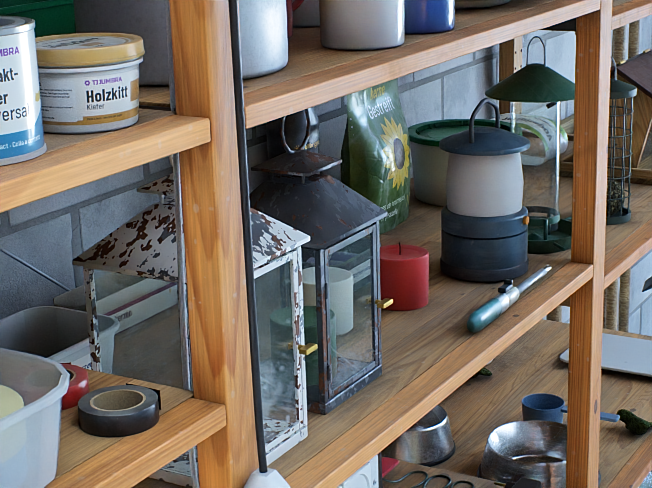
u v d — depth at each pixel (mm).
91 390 1070
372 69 1178
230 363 1034
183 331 1075
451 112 2569
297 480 1190
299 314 1237
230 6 962
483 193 1681
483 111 2701
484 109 2704
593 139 1729
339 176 2217
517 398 2401
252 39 1118
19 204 810
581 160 1745
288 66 1193
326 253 1287
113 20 1099
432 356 1470
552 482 2011
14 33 827
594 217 1757
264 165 1322
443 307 1625
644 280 3839
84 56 904
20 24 842
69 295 1555
